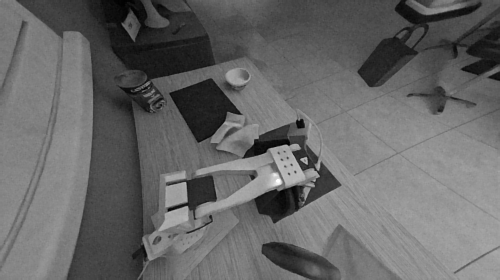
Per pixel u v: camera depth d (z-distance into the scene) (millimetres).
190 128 478
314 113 1533
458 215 1060
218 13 2819
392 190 1124
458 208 1082
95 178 310
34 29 380
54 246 199
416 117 1490
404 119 1479
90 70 404
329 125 1447
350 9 2805
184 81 619
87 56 426
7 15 353
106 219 296
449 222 1037
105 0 861
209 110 522
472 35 2141
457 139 1359
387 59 1554
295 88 1747
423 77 1790
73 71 369
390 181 1159
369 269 307
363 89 1720
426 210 1065
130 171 405
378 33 2344
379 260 314
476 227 1033
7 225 206
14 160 233
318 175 204
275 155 167
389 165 1227
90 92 361
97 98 426
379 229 341
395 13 2615
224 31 2485
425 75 1806
